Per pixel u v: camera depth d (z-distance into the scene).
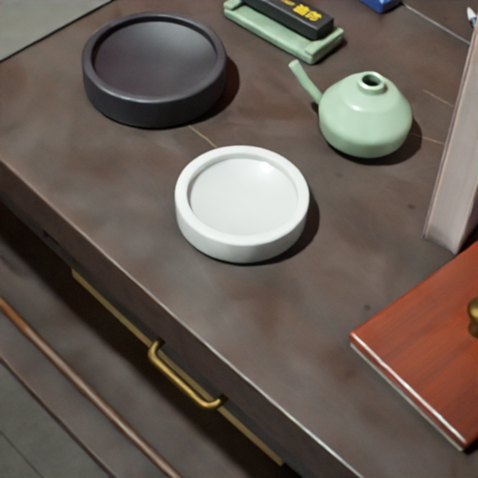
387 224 0.622
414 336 0.546
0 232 1.221
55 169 0.640
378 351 0.538
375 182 0.647
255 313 0.568
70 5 0.761
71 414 1.047
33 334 1.101
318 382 0.537
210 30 0.708
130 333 1.127
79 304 1.151
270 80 0.714
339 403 0.528
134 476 1.000
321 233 0.614
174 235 0.606
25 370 1.082
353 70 0.727
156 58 0.706
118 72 0.689
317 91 0.668
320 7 0.780
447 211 0.589
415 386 0.523
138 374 1.088
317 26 0.720
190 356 0.574
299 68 0.660
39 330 1.121
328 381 0.538
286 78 0.716
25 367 1.085
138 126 0.672
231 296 0.576
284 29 0.743
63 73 0.708
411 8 0.788
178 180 0.609
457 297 0.567
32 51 0.724
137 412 1.054
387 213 0.628
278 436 0.543
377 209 0.630
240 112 0.688
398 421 0.522
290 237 0.591
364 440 0.513
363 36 0.757
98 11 0.762
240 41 0.744
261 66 0.724
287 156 0.660
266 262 0.595
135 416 1.050
